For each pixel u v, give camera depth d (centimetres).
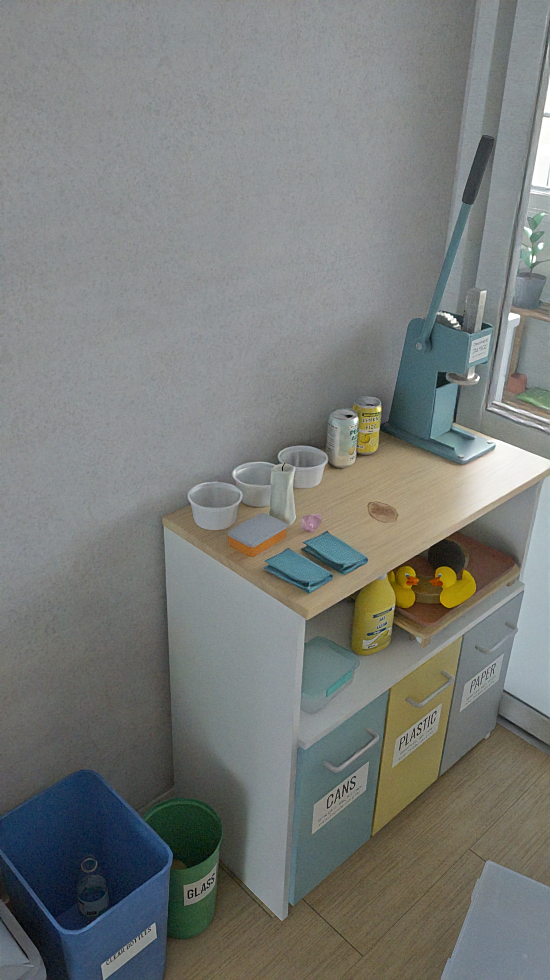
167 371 152.8
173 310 148.6
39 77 116.7
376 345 194.0
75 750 173.5
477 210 191.7
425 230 190.8
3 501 138.5
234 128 143.1
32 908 152.0
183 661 177.0
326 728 159.9
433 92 175.2
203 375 159.4
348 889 189.3
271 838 173.7
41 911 147.3
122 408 148.7
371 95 163.0
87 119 124.0
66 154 123.7
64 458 143.9
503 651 209.7
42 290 129.2
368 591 171.9
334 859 185.0
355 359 190.4
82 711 170.6
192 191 141.9
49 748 167.9
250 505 167.4
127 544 162.0
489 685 211.7
